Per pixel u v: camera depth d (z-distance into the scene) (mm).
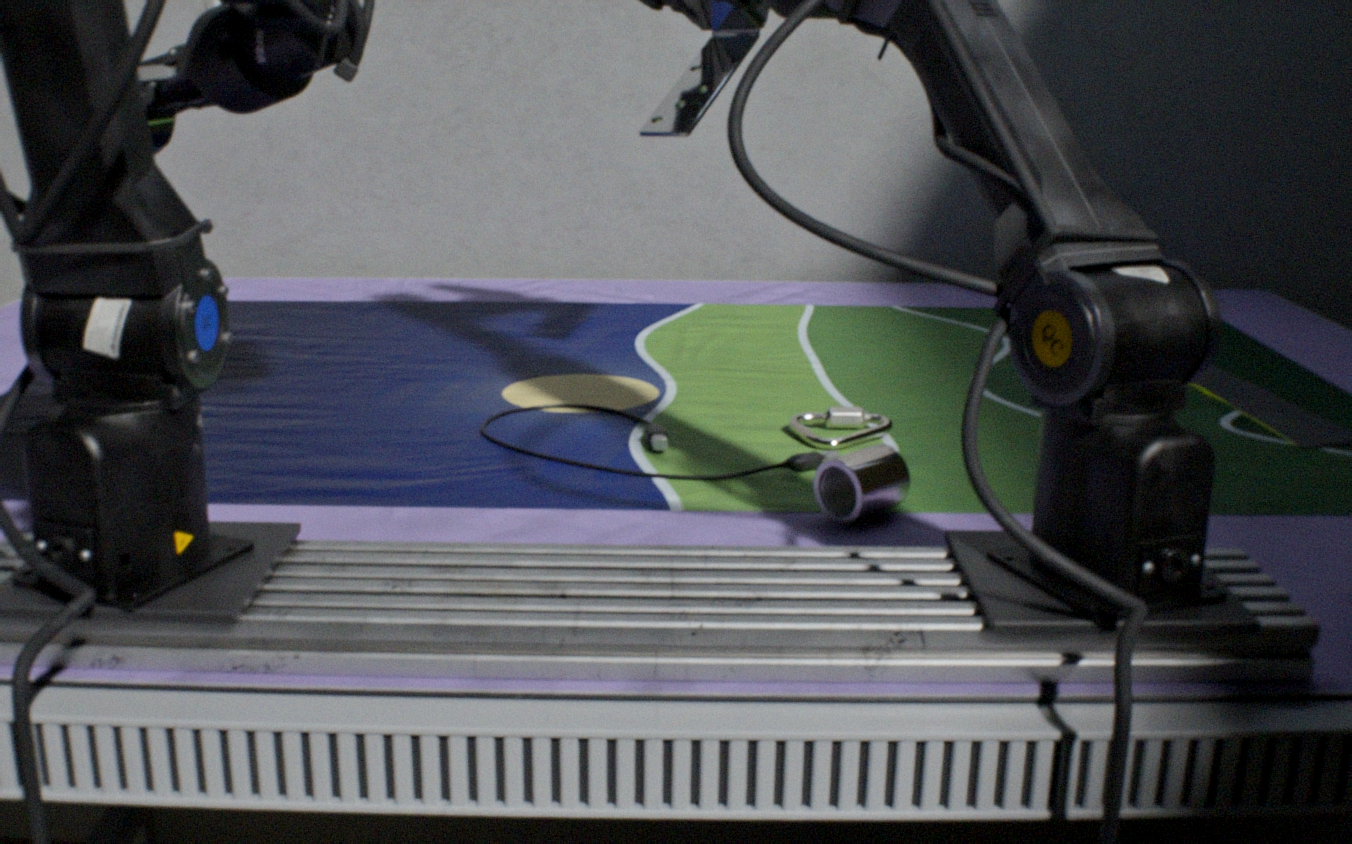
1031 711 671
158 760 660
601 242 1780
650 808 663
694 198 1764
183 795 664
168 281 668
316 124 1748
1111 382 674
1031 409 1182
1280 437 1108
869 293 1677
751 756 659
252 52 931
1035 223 683
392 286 1695
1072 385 672
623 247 1781
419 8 1710
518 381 1256
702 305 1592
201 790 667
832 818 662
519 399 1197
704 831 1989
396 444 1069
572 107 1738
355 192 1769
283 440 1077
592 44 1718
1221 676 689
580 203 1768
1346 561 850
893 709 674
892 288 1710
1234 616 677
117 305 674
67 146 633
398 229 1780
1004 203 720
